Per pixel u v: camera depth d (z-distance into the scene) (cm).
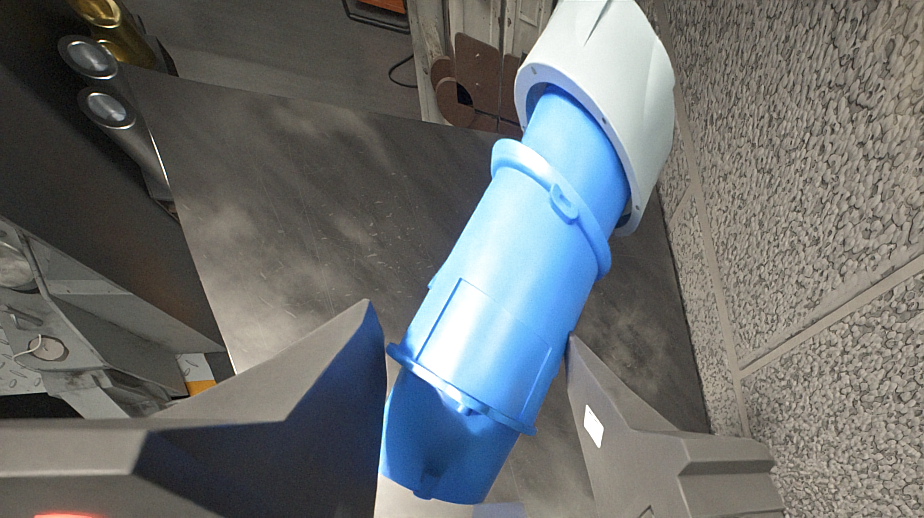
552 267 8.8
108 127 45.0
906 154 19.8
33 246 67.6
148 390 90.5
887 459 25.1
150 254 61.3
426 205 29.1
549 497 33.2
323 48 109.9
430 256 29.2
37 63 41.7
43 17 44.2
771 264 29.7
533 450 32.6
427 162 29.1
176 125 23.2
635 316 36.9
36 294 72.8
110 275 63.3
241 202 24.5
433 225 29.3
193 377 97.8
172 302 72.2
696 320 40.9
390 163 28.0
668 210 40.3
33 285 71.3
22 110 41.0
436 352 8.7
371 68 114.9
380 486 27.7
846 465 28.1
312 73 108.8
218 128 24.0
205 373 98.6
